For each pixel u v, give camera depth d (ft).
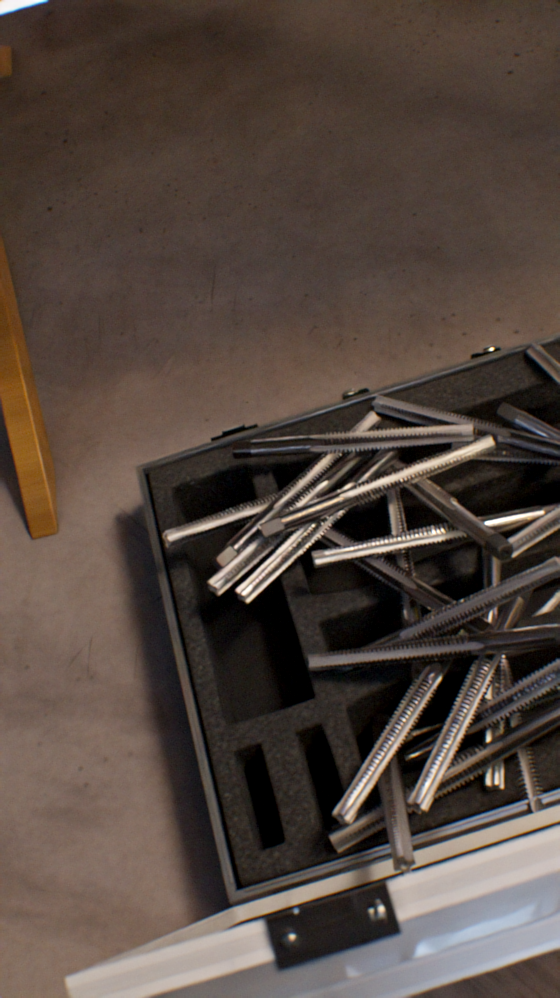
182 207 3.273
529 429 2.241
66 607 2.530
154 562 2.555
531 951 0.902
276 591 2.409
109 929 2.083
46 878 2.166
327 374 2.783
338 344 2.835
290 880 1.887
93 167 3.475
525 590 1.908
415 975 0.906
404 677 2.069
